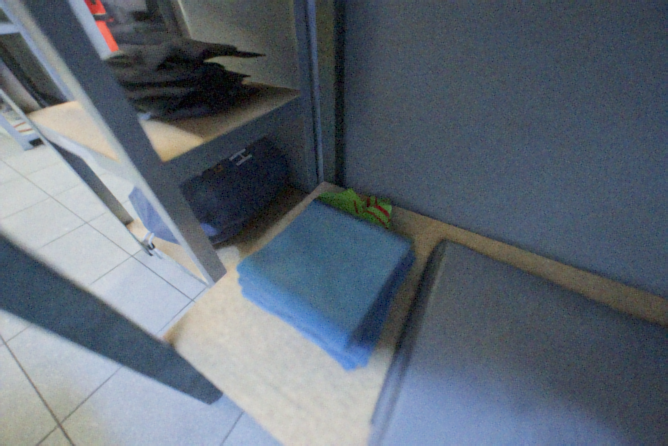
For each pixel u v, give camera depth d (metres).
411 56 0.439
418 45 0.423
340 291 0.326
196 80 0.438
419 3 0.389
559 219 0.480
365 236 0.395
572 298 0.379
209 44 0.467
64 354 0.562
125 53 0.420
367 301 0.313
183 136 0.398
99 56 0.249
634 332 0.339
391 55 0.454
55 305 0.209
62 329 0.219
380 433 0.274
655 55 0.305
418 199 0.621
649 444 0.266
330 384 0.317
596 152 0.390
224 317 0.381
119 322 0.263
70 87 0.256
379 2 0.414
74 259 0.758
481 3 0.354
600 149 0.386
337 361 0.321
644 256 0.445
